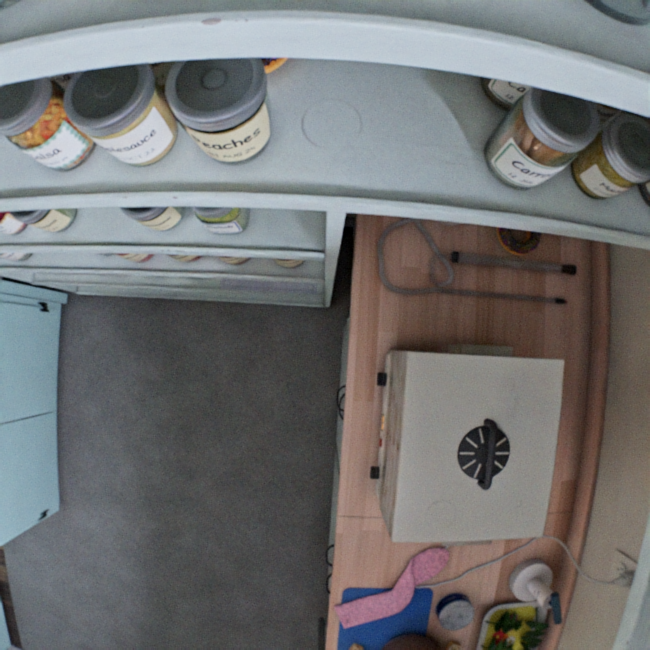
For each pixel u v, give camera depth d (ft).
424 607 3.011
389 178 1.538
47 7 0.623
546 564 3.027
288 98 1.549
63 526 5.884
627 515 2.418
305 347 5.976
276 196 1.496
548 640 2.908
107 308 5.999
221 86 1.155
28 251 2.539
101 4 0.621
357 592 3.017
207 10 0.619
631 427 2.544
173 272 3.467
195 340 5.981
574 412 3.070
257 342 5.979
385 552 3.038
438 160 1.540
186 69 1.158
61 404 5.951
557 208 1.534
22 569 5.851
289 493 5.907
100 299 6.004
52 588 5.842
